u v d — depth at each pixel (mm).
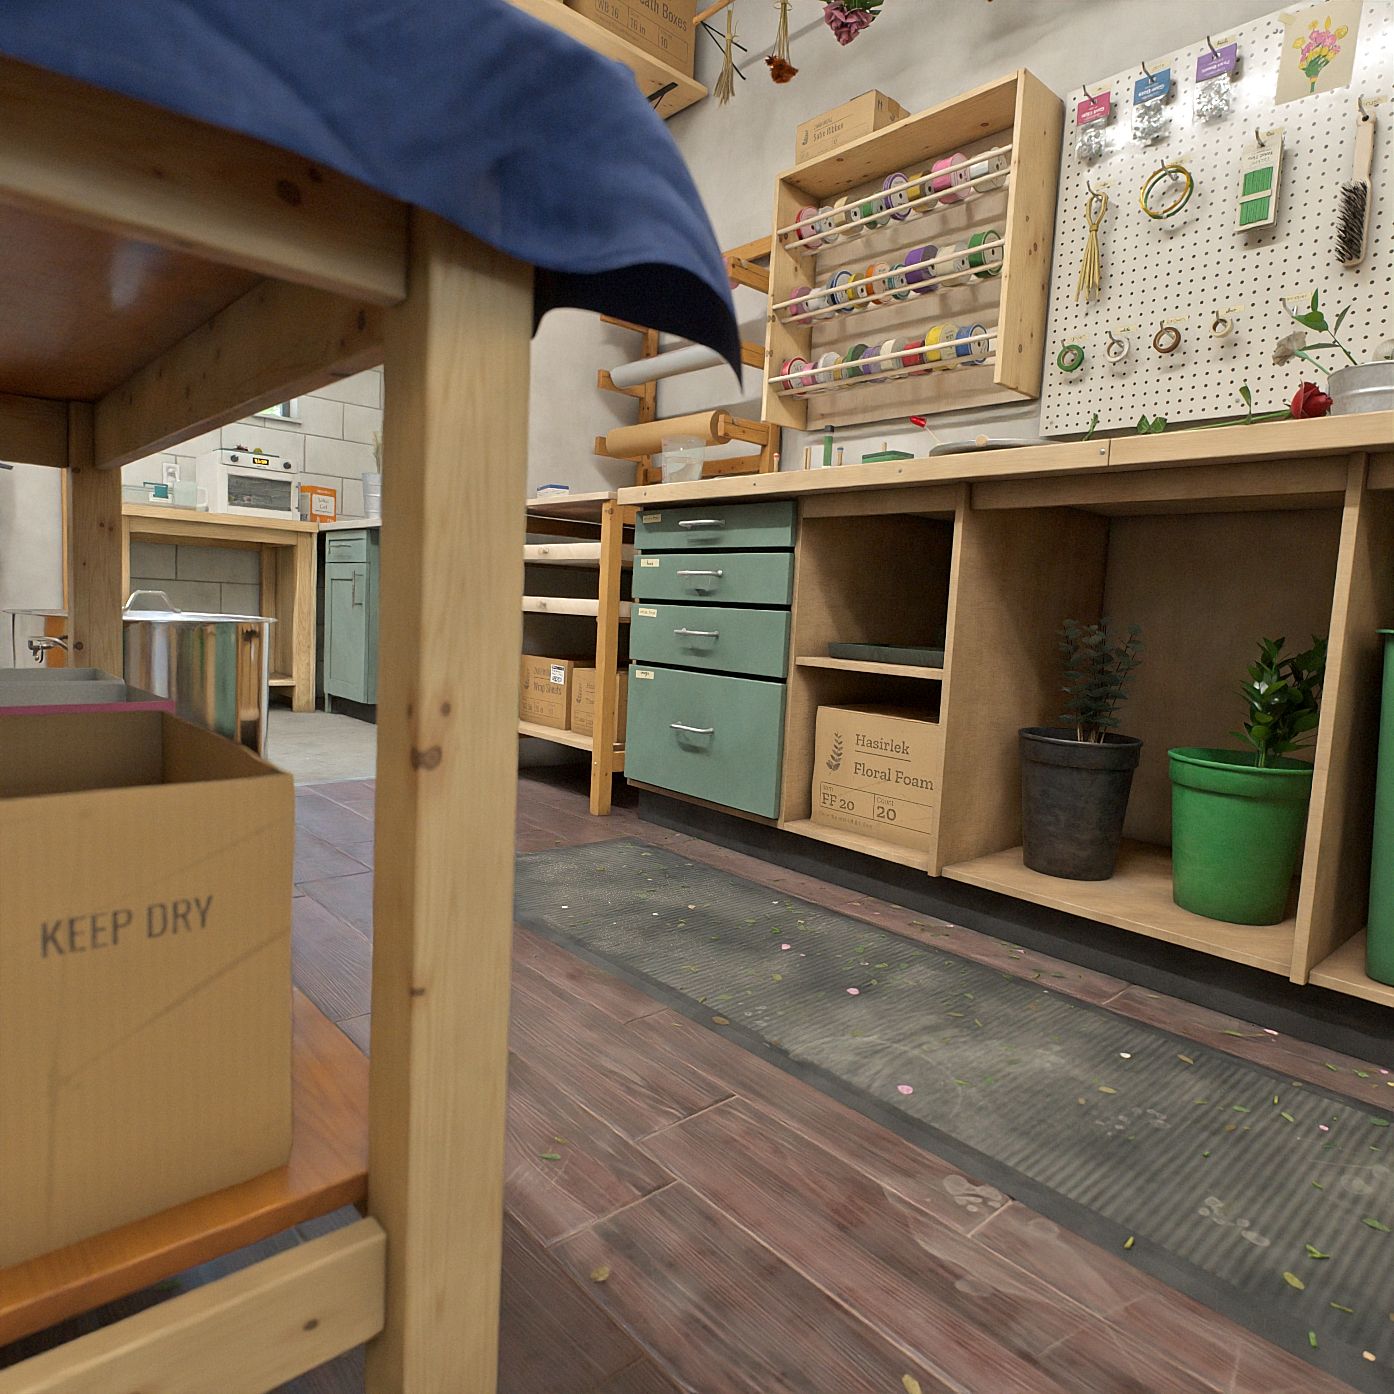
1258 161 1822
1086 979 1550
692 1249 848
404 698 488
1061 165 2203
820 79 2748
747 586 2117
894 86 2552
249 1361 473
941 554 2398
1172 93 1979
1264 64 1848
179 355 924
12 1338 432
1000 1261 854
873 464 1777
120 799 468
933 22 2455
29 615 1856
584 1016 1313
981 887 1711
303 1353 493
